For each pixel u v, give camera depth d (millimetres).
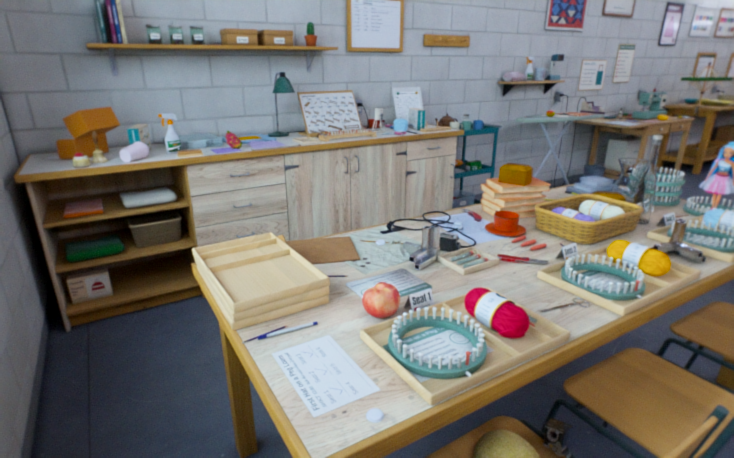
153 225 2520
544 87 4531
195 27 2604
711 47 5951
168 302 2656
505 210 1777
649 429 1143
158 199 2458
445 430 1712
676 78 5744
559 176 5093
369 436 743
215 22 2811
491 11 3900
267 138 2918
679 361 2100
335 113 3173
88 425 1746
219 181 2531
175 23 2700
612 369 1368
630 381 1316
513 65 4227
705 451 1007
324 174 2863
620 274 1283
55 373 2046
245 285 1149
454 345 975
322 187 2884
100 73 2580
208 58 2855
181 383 1976
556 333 1016
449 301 1125
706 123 5492
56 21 2411
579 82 4776
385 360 926
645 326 2382
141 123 2769
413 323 1031
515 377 892
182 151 2419
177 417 1783
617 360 1410
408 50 3589
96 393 1918
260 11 2928
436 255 1399
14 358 1642
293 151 2676
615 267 1307
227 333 1067
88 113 2286
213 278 1149
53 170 2113
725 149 1751
